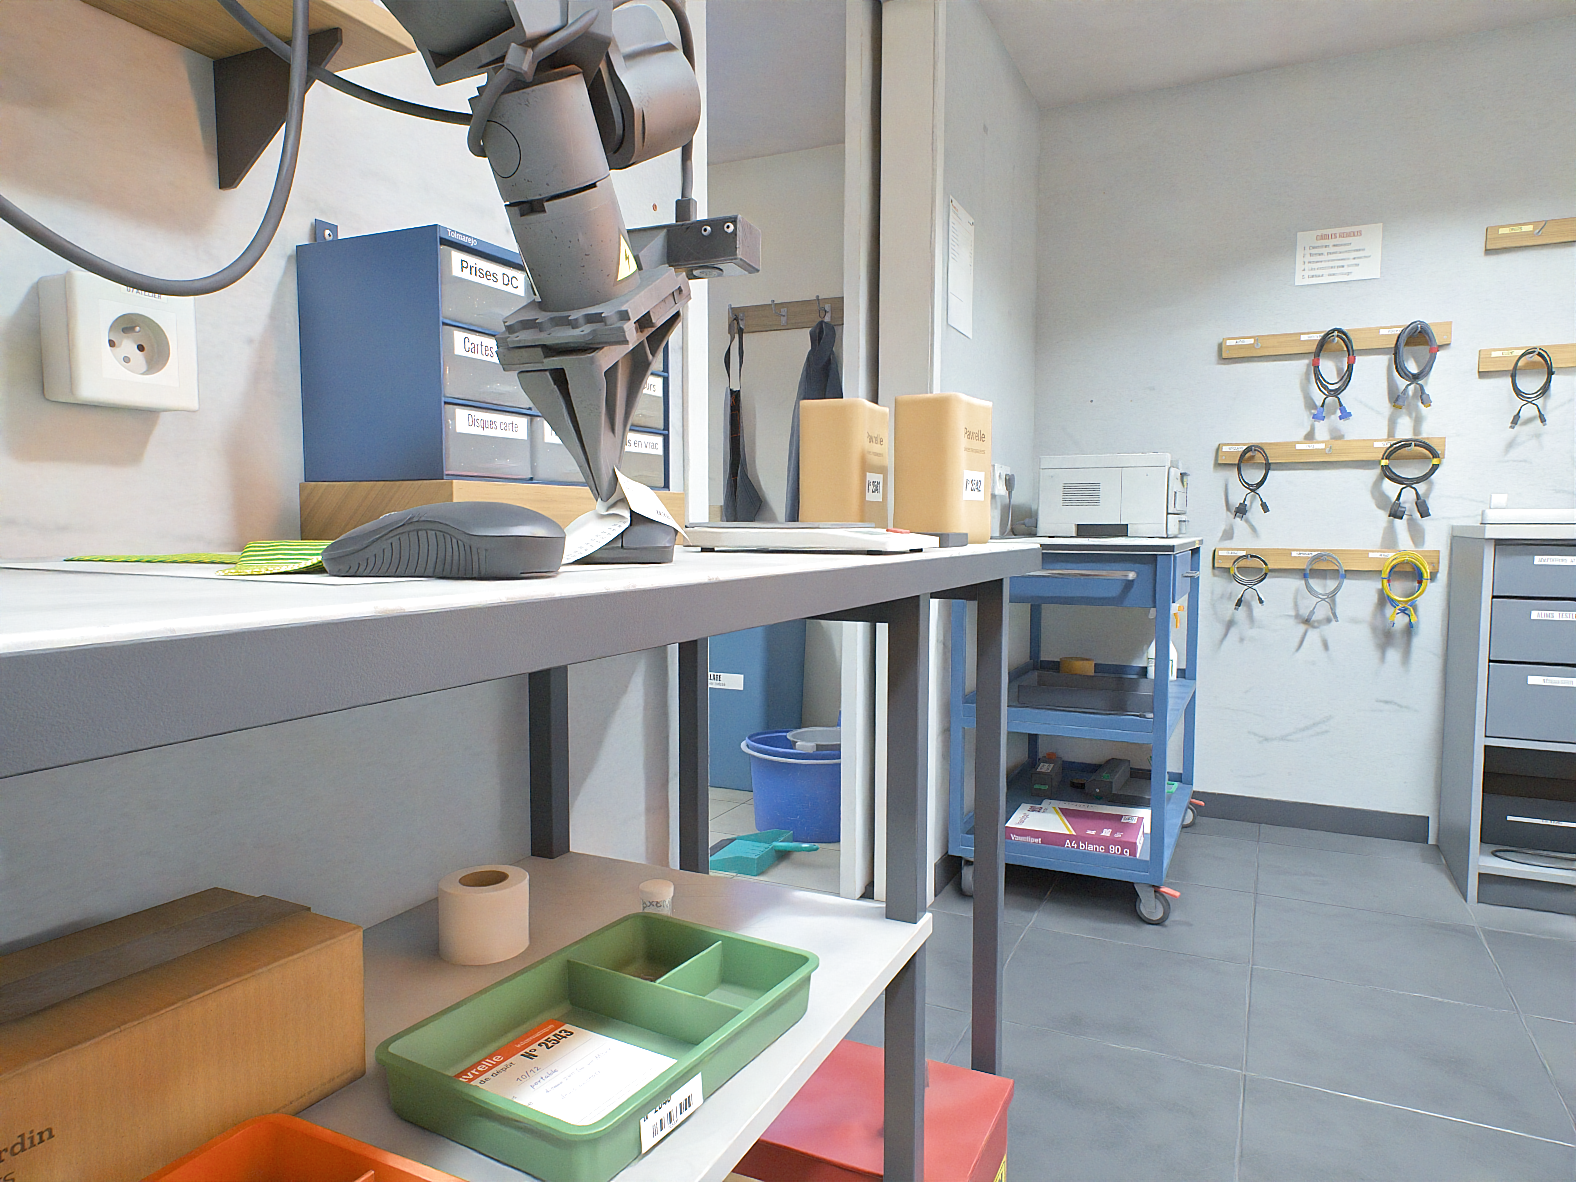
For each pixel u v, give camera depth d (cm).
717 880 101.0
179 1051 54.9
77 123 68.1
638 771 130.0
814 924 90.1
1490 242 273.9
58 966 58.8
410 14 48.3
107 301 66.2
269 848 82.5
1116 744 325.4
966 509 111.6
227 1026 57.2
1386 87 283.6
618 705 125.6
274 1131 53.7
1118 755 325.3
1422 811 290.8
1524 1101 162.2
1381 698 293.3
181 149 74.3
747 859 261.1
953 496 108.4
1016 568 106.5
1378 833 294.9
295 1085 61.1
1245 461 302.2
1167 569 221.5
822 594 61.1
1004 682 116.8
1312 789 302.3
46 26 66.3
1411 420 285.8
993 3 257.4
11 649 22.3
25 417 65.7
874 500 119.3
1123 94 311.7
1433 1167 145.4
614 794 125.5
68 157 67.6
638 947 81.1
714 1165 57.0
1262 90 296.3
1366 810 295.8
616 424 56.5
